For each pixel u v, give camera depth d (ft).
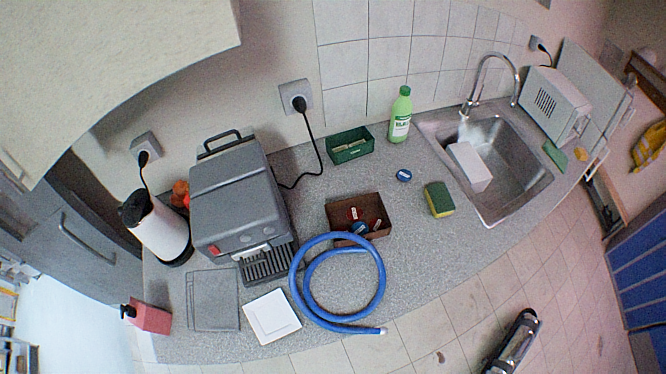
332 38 1.834
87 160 1.600
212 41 0.685
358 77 2.260
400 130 2.508
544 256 4.252
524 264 4.289
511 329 3.069
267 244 1.409
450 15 1.831
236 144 1.710
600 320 2.207
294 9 1.533
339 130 2.806
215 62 1.662
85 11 0.257
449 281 1.769
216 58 1.637
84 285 2.278
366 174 2.454
